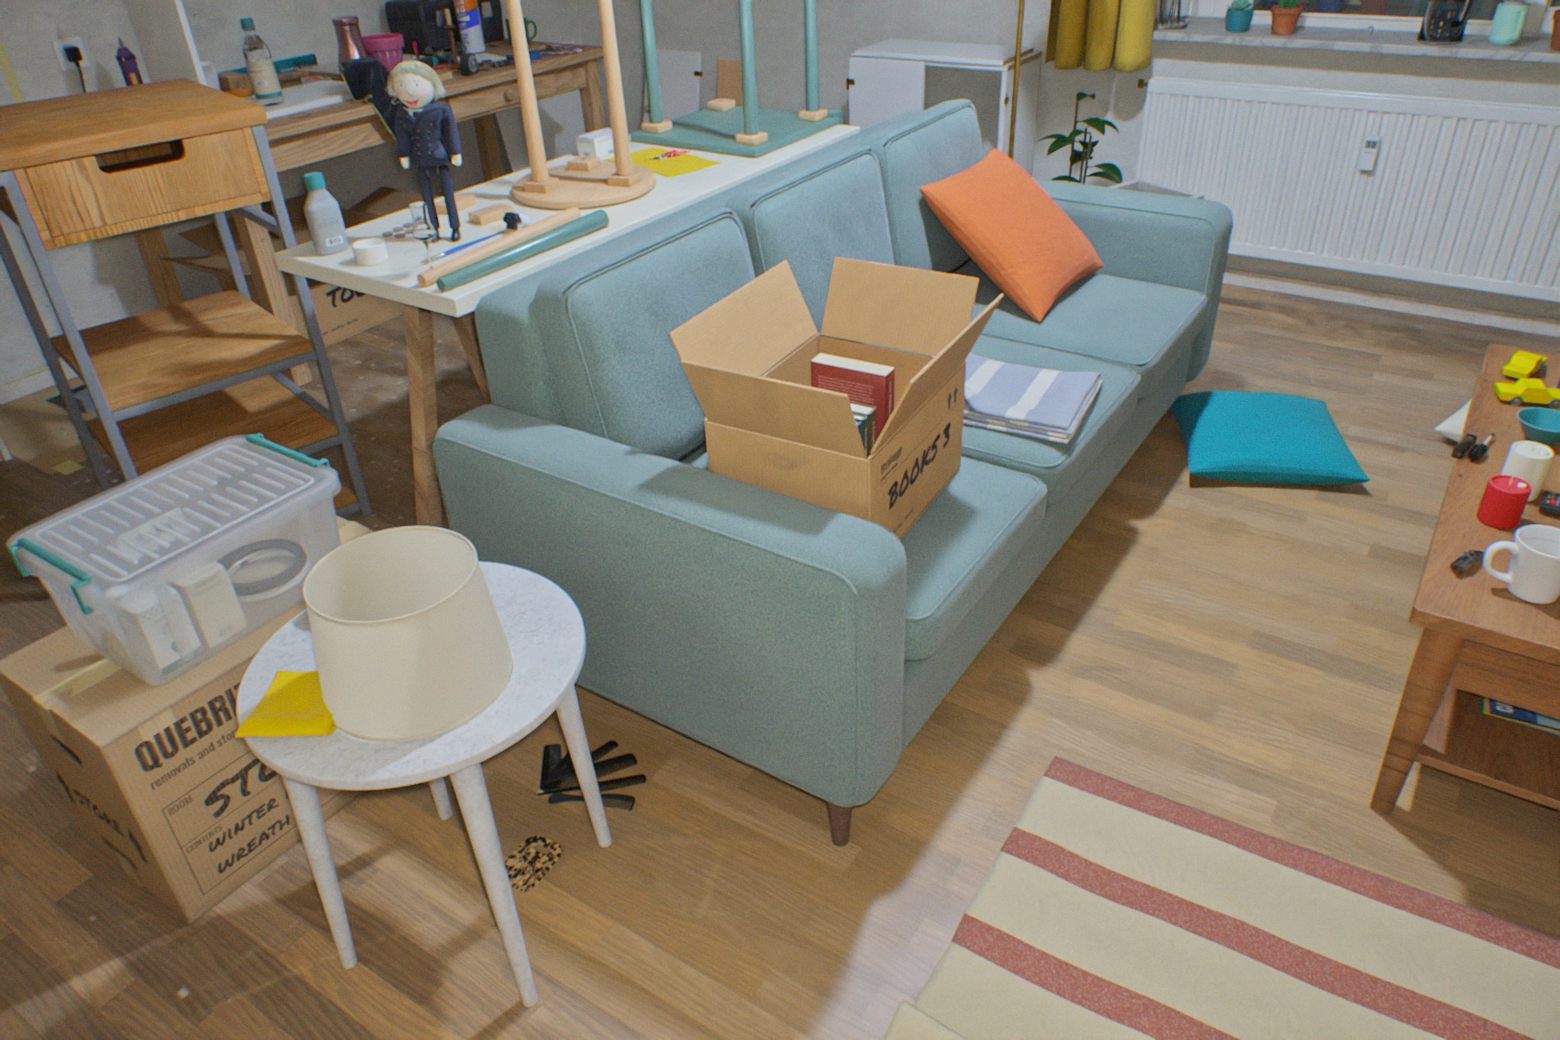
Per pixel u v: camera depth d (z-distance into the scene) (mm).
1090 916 1651
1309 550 2453
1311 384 3159
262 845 1776
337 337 3690
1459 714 1799
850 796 1639
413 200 3967
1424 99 3244
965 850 1773
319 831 1486
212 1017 1567
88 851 1838
